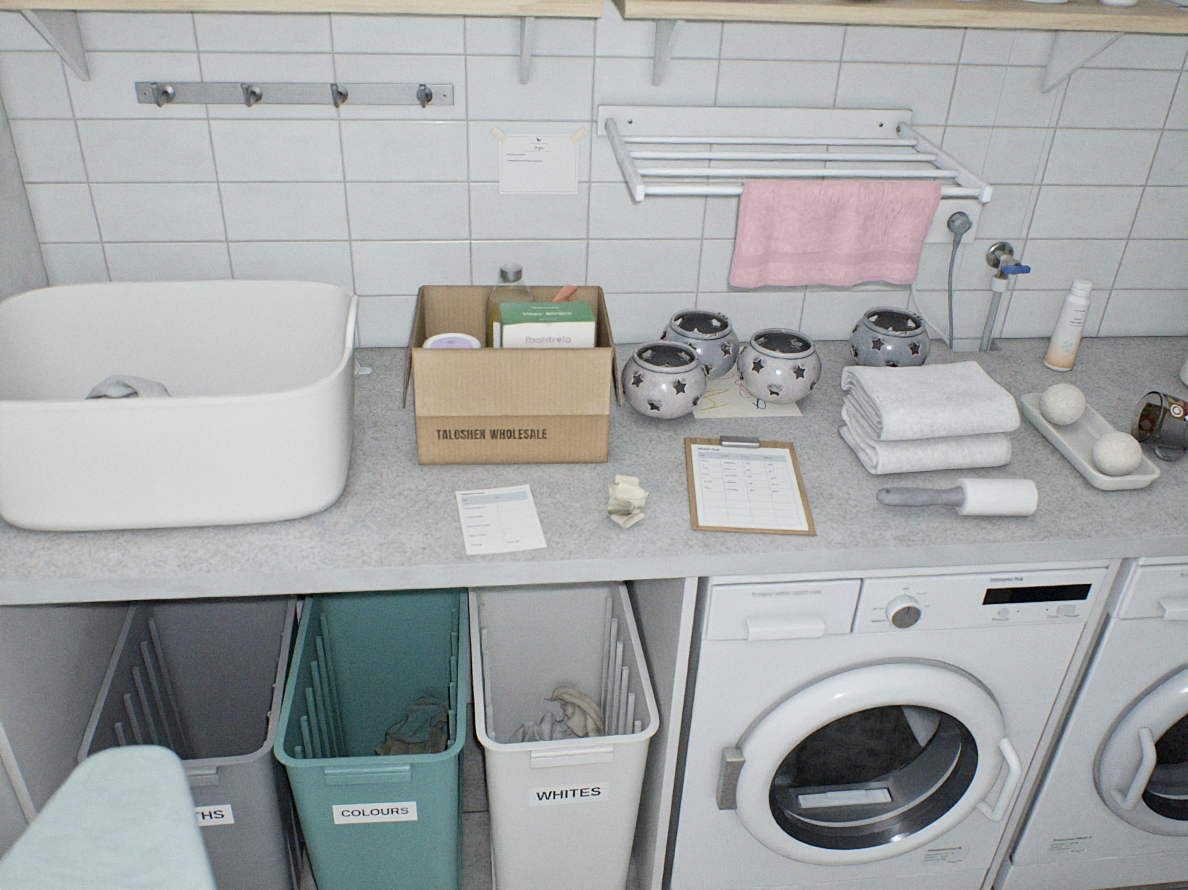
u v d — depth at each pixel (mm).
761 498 1465
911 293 1887
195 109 1577
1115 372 1858
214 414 1256
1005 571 1477
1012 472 1557
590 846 1762
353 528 1376
